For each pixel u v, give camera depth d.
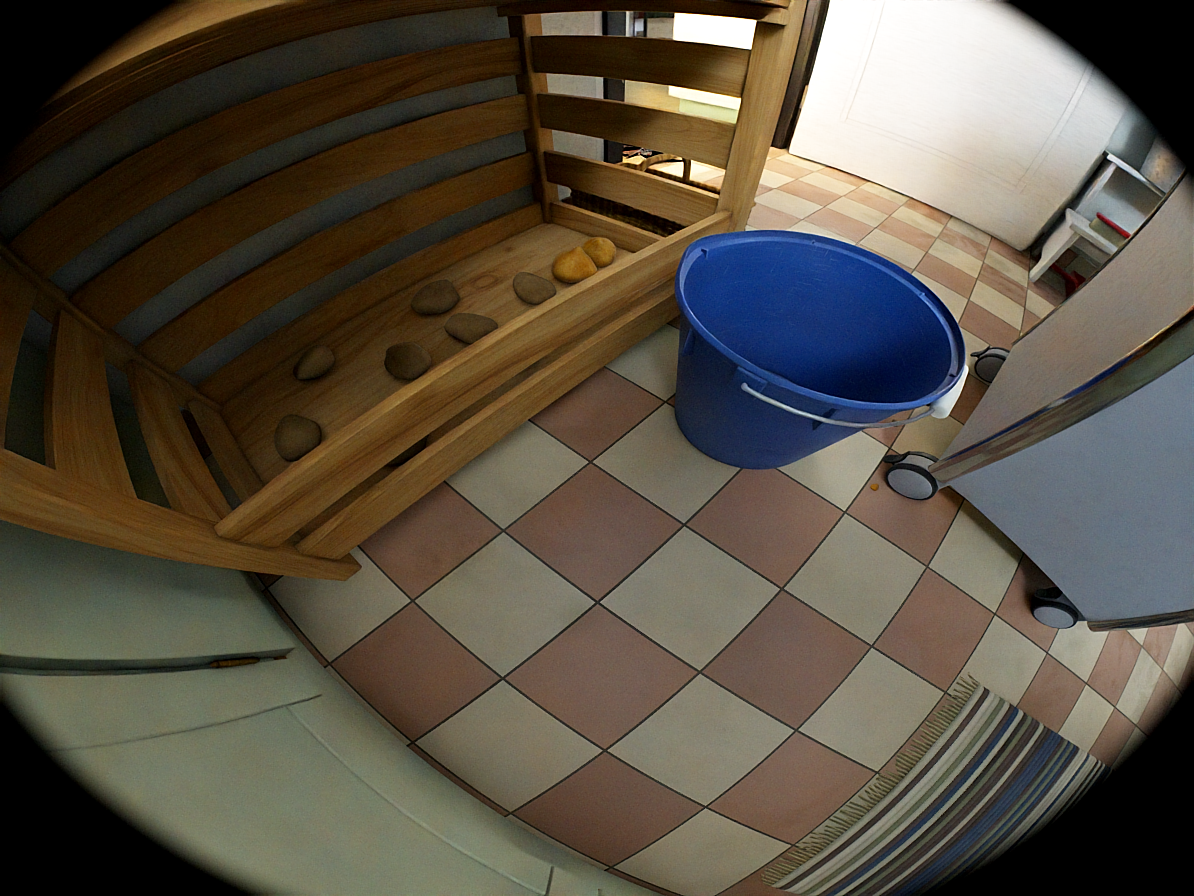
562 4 0.278
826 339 0.496
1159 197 0.412
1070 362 0.277
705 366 0.354
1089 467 0.244
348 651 0.404
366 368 0.544
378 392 0.521
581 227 0.691
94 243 0.259
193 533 0.231
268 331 0.537
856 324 0.447
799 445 0.396
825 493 0.502
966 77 0.532
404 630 0.421
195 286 0.401
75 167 0.179
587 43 0.345
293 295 0.527
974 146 0.704
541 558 0.469
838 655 0.392
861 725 0.341
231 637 0.265
